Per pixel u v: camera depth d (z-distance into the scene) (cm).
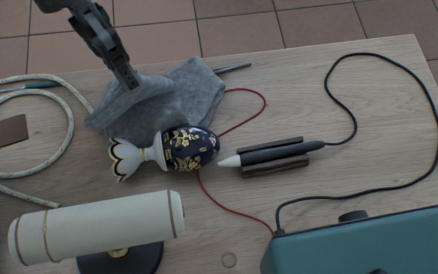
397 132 65.3
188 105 64.5
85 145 63.7
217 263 56.2
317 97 68.0
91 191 60.4
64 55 165.0
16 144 63.6
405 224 45.8
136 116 63.3
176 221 45.2
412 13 176.7
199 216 59.0
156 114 61.9
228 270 55.8
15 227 44.0
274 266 44.2
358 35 171.3
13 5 175.9
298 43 169.2
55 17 173.4
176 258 56.4
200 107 63.9
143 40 168.9
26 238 43.6
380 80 69.6
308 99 67.8
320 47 72.5
